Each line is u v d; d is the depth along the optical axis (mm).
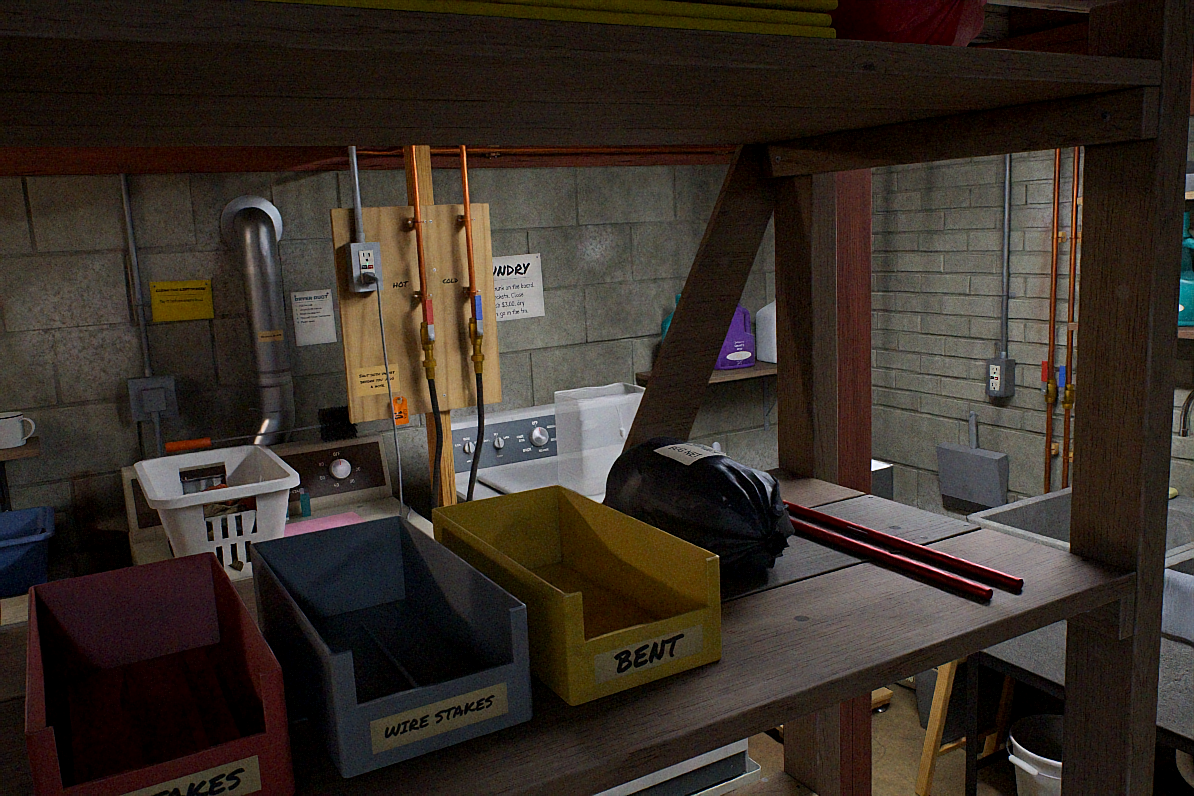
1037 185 2881
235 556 2151
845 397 1256
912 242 3320
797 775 1227
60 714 628
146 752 568
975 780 2621
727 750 2830
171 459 2420
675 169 3493
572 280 3342
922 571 800
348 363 2367
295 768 560
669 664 648
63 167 2553
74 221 2583
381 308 2390
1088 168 787
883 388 3532
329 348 2959
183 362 2760
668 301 3548
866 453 1287
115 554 2735
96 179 2596
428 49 449
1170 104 735
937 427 3330
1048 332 2913
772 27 605
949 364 3250
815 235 1080
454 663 677
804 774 1214
